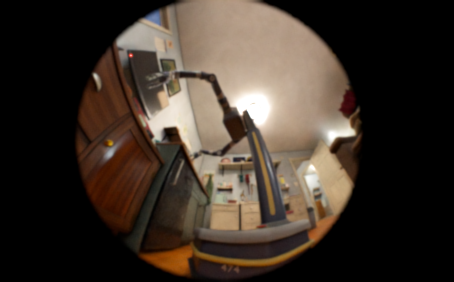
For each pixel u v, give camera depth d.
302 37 0.931
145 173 0.457
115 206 0.221
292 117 2.153
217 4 0.785
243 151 3.036
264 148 0.560
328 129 2.151
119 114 0.297
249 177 2.254
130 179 0.345
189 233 0.748
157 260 0.207
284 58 1.347
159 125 1.147
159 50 0.890
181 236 0.585
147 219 0.334
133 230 0.262
